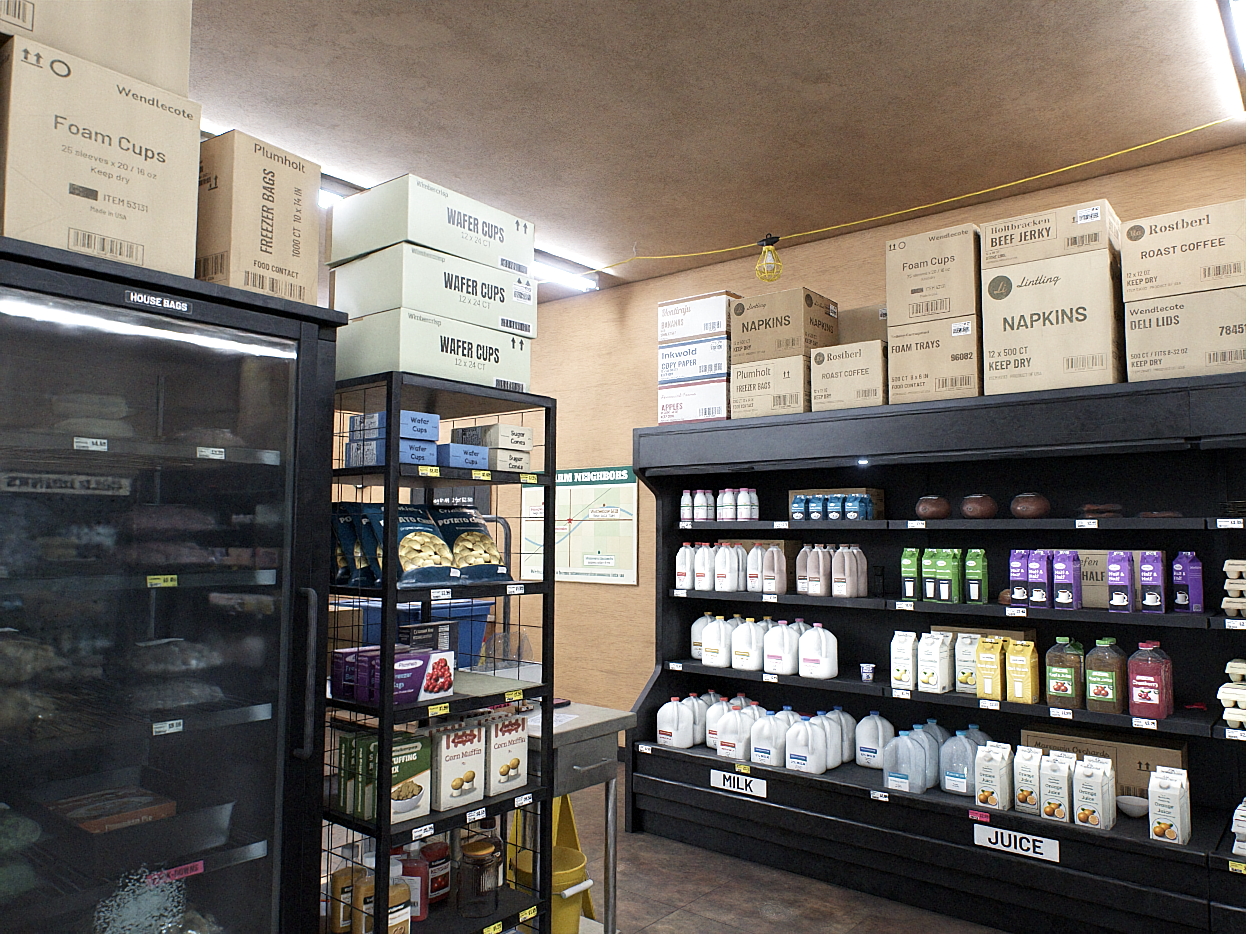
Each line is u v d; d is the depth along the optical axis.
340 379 2.312
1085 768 3.326
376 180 4.293
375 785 2.117
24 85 1.728
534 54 3.158
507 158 4.034
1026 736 3.820
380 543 2.206
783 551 4.640
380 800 2.032
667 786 4.312
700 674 4.956
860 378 3.870
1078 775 3.316
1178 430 3.084
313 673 1.978
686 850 4.201
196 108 1.990
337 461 8.161
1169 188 4.021
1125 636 3.816
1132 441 3.203
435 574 2.194
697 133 3.774
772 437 4.112
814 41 3.067
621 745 5.845
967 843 3.432
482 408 2.579
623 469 5.957
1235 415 2.982
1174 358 3.130
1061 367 3.349
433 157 4.027
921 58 3.173
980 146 3.887
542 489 6.433
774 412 4.136
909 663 3.876
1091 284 3.302
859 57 3.168
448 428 7.173
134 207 1.875
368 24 2.977
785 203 4.566
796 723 4.111
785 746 4.178
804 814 3.843
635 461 4.624
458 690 2.336
